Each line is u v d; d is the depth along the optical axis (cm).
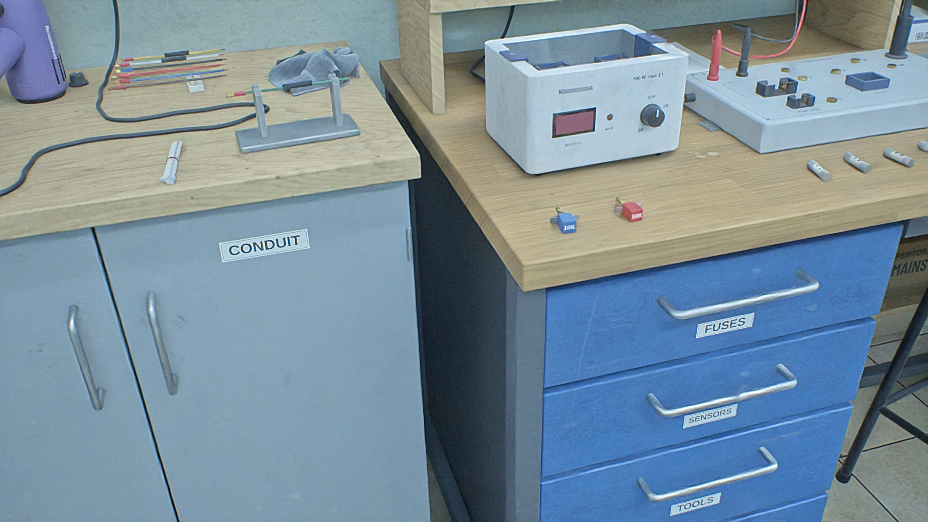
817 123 100.3
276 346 102.2
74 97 112.7
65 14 120.7
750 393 98.6
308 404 108.0
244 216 92.6
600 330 91.6
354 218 96.7
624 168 97.8
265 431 108.1
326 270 99.0
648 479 106.7
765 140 99.2
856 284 100.2
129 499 107.0
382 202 96.7
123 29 124.0
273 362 103.2
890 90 106.9
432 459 158.7
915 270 166.4
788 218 86.8
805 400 108.2
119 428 101.3
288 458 111.4
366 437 113.6
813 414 110.6
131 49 125.7
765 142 99.4
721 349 100.6
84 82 116.9
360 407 110.7
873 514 160.8
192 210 88.3
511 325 88.6
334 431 111.4
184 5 124.8
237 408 105.0
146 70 122.3
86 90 115.1
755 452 110.5
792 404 107.8
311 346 103.7
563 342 90.9
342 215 96.0
